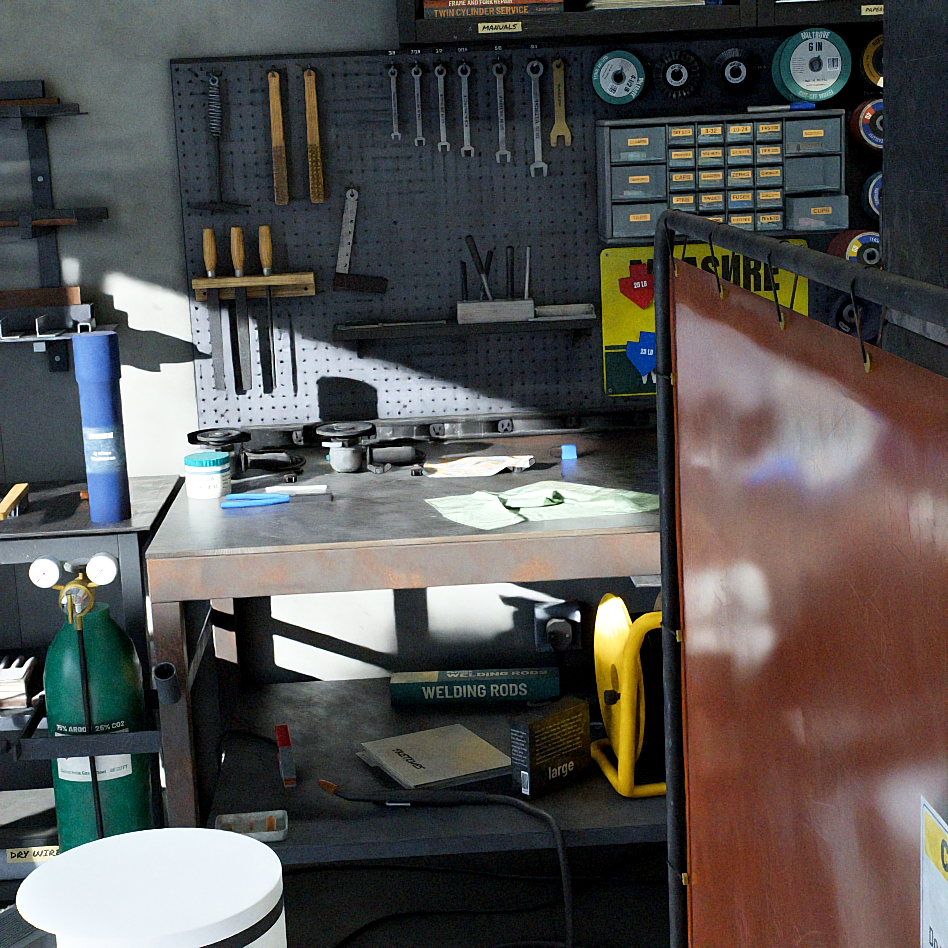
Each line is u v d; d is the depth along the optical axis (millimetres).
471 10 3576
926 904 956
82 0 3811
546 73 3865
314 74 3821
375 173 3890
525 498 3268
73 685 3234
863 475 1049
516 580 3105
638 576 3114
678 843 1822
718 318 1457
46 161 3867
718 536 1517
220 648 4034
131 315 3947
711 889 1653
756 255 1265
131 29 3827
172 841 2472
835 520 1118
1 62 3829
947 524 908
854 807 1117
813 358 1155
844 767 1135
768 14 3559
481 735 3703
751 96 3895
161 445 4008
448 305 3955
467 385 4013
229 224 3898
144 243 3918
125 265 3925
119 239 3913
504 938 3679
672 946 1850
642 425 3990
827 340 1117
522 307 3868
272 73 3785
